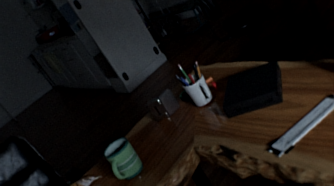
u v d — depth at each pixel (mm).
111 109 4061
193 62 3932
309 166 755
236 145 951
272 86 1021
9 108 6436
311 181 741
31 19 6627
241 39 3744
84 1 3844
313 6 2632
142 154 1181
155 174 1039
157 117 1320
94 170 1270
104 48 4000
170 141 1155
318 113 878
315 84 996
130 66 4210
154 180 1016
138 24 4263
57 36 5455
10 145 1474
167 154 1097
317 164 747
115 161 1041
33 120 5542
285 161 805
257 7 2877
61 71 5136
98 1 3942
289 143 841
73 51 4579
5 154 1456
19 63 6520
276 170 818
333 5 3237
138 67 4278
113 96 4431
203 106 1239
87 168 3096
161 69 4326
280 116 957
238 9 4723
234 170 916
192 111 1251
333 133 798
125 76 4150
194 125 1160
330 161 735
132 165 1072
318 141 803
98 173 1235
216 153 983
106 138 3430
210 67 1506
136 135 1329
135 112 3598
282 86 1078
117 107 4010
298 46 2927
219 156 971
